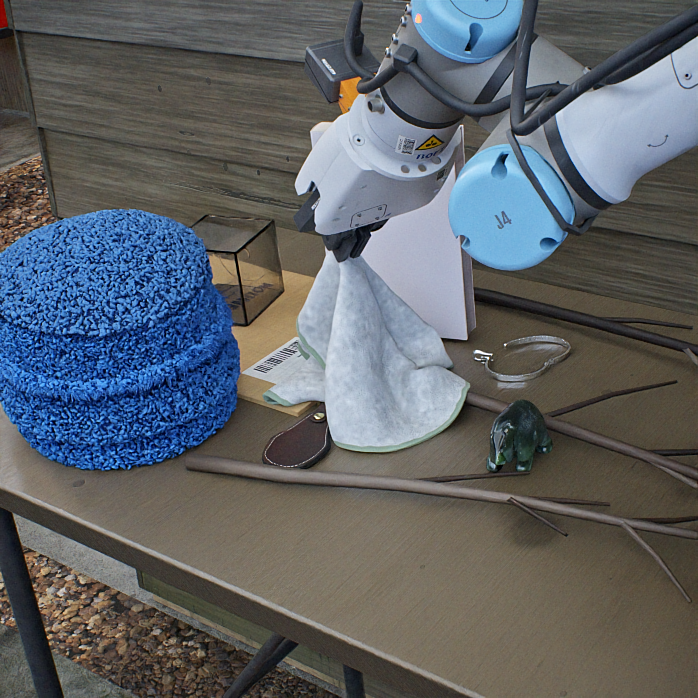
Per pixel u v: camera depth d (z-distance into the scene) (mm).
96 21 1498
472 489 912
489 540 891
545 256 659
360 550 897
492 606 830
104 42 1516
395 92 796
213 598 894
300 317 1079
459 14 727
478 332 1160
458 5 729
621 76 618
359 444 1003
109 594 2055
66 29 1536
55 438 1014
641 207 1152
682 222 1132
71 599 2054
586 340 1125
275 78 1368
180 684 1853
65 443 1020
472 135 1237
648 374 1063
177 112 1482
